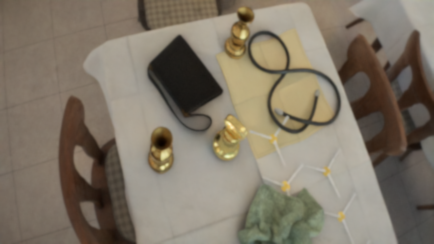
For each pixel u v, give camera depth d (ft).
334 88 4.189
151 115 3.646
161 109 3.689
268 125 3.876
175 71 3.755
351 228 3.687
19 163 5.474
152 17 5.065
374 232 3.724
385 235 3.740
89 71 4.388
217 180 3.568
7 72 5.917
